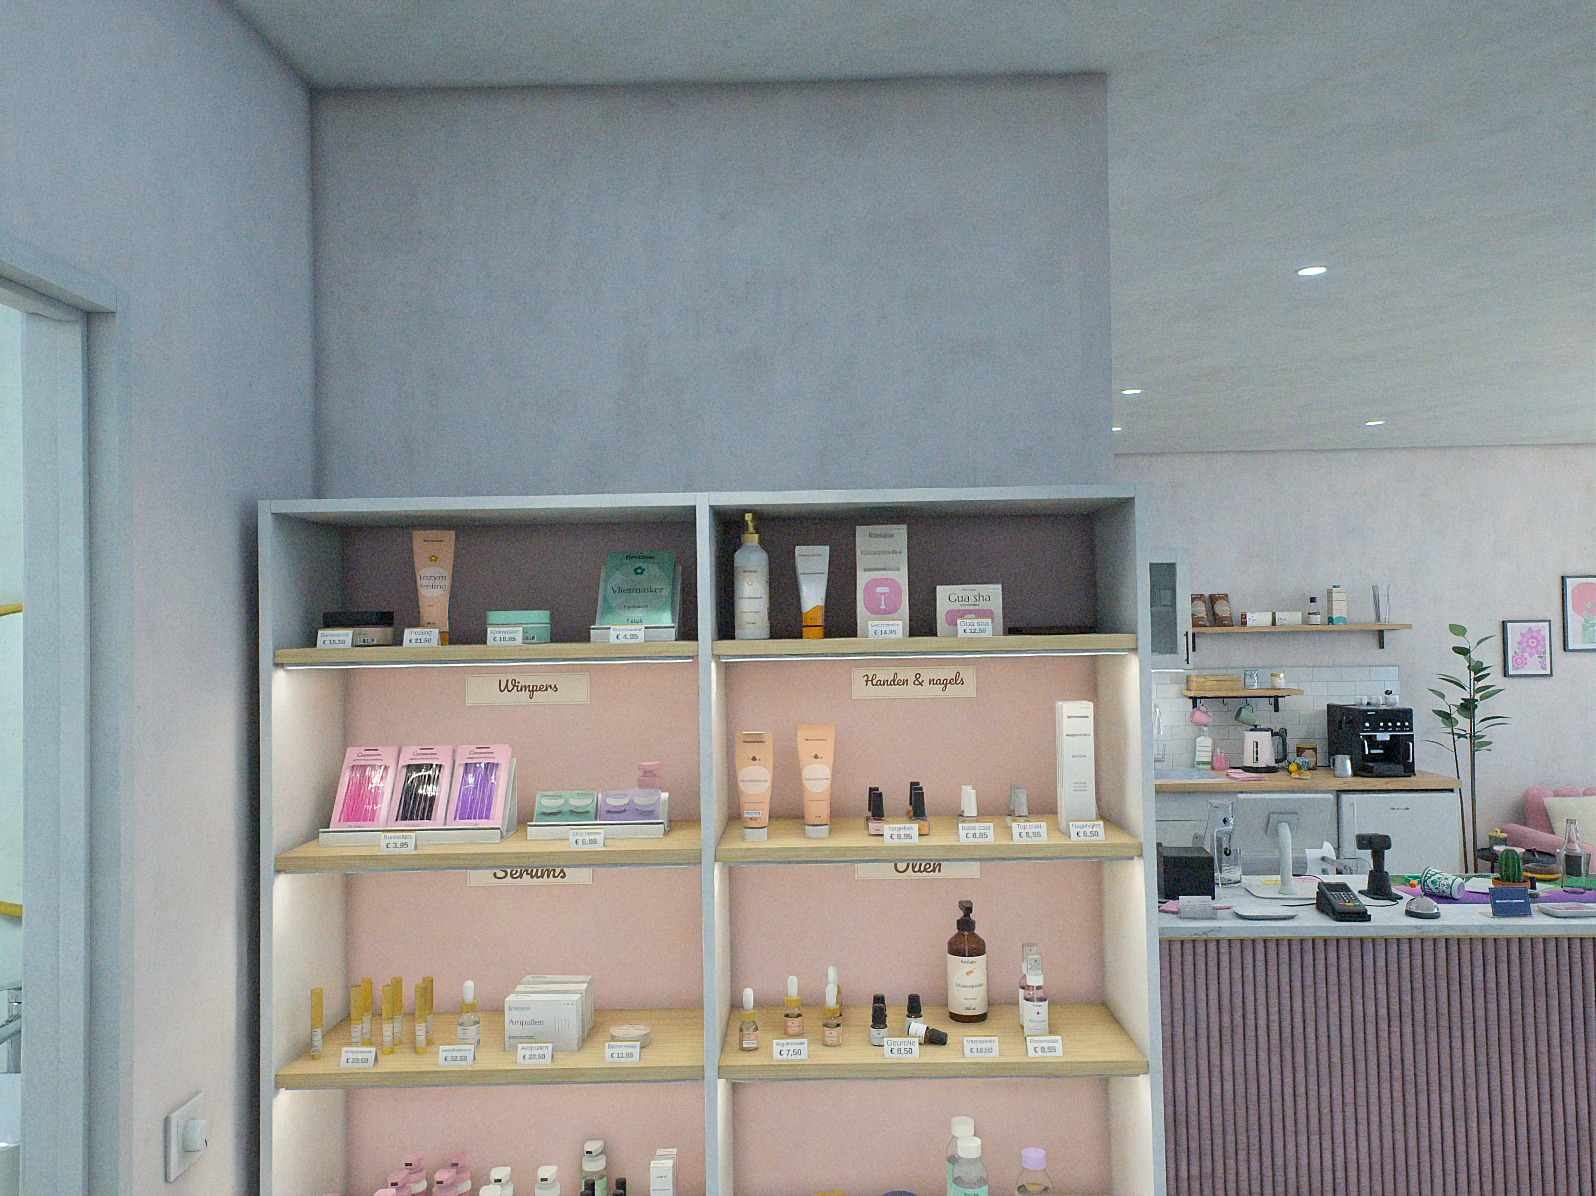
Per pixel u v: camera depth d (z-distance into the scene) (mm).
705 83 2055
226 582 1736
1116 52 1976
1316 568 6710
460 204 2056
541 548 2032
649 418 2045
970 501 1775
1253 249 3044
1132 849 1749
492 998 2018
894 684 2019
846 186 2049
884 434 2040
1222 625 6618
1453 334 4023
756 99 2054
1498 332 4011
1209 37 1934
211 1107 1677
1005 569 2023
